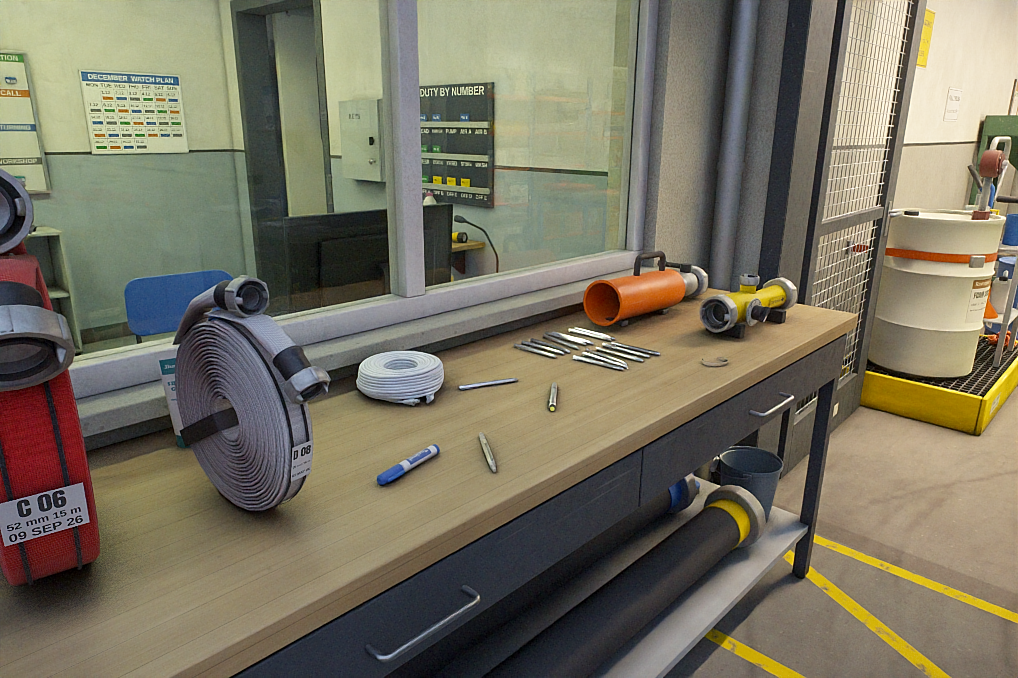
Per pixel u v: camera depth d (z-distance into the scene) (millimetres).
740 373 1503
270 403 838
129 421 1127
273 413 839
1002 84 5397
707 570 1849
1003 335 3628
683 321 1904
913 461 3035
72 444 668
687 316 1955
